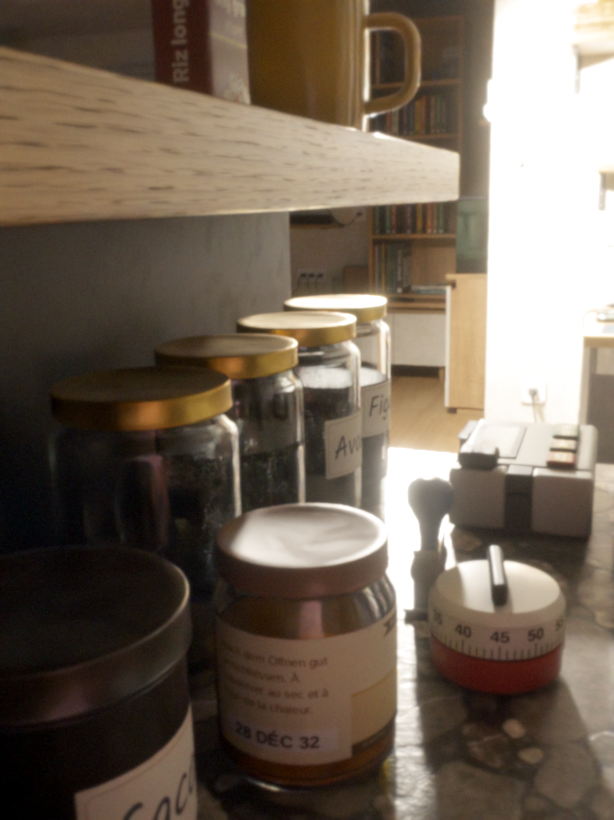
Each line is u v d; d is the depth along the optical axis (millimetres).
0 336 431
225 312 683
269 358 489
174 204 272
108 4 5072
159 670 261
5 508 442
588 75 2888
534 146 2995
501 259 3122
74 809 252
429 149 639
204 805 346
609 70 2864
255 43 557
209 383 413
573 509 593
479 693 419
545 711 403
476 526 619
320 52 544
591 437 684
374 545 348
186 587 287
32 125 204
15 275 439
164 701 269
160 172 263
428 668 442
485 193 5387
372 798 348
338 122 560
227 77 715
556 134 2963
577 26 2634
